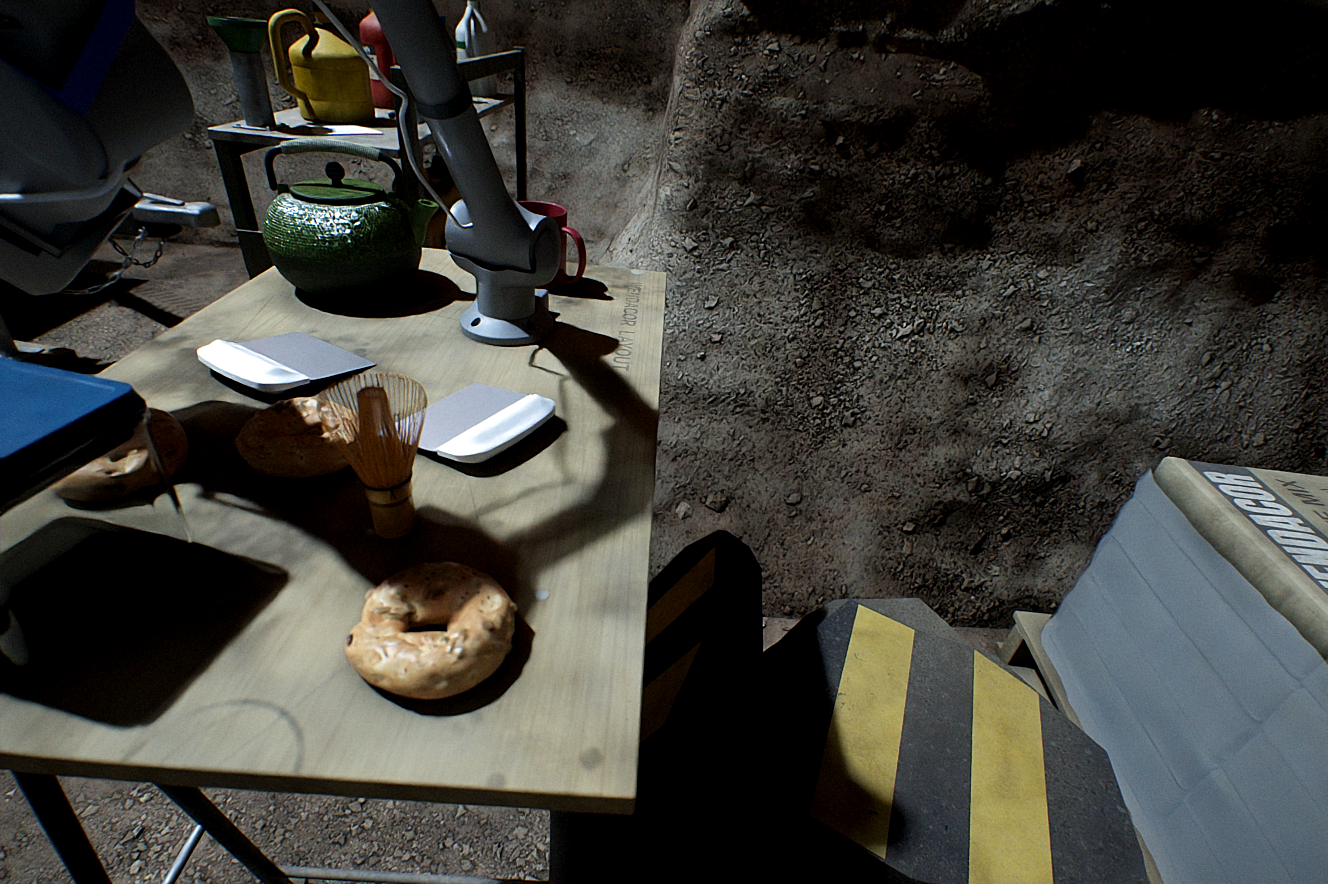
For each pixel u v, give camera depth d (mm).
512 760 329
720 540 1015
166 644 362
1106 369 1501
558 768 328
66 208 380
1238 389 1550
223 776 311
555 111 3067
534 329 731
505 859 1010
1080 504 1549
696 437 1486
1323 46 1261
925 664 1042
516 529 473
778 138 1331
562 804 324
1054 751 933
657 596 1117
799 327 1474
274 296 761
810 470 1503
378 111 1805
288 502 470
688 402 1480
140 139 331
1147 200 1402
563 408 621
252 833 999
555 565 447
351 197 719
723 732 792
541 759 331
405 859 994
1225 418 1551
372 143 1440
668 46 2946
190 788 674
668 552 1470
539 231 669
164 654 356
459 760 326
